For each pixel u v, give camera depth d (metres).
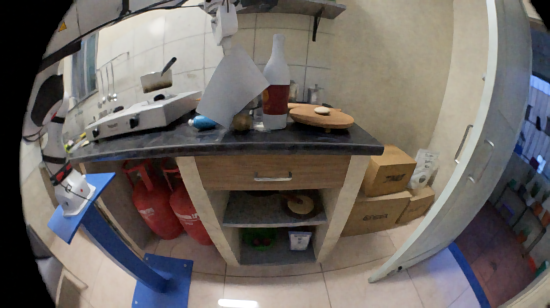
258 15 0.591
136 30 0.382
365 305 0.667
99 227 0.244
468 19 0.402
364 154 0.452
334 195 0.634
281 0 0.449
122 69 0.490
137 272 0.390
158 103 0.424
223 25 0.210
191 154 0.368
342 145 0.425
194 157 0.398
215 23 0.263
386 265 0.660
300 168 0.473
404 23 0.654
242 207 0.727
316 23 0.657
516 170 0.913
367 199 0.921
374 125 1.082
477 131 0.262
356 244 1.052
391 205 0.977
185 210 0.690
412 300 0.637
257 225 0.662
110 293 0.289
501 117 0.245
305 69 0.812
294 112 0.529
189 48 0.607
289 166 0.463
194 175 0.447
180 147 0.352
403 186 0.987
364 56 0.801
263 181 0.479
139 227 0.732
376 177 0.850
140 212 0.650
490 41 0.119
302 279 0.821
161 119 0.410
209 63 0.693
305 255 0.933
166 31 0.490
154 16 0.391
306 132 0.472
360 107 0.994
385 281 0.790
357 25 0.682
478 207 0.651
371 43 0.752
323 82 0.868
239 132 0.439
